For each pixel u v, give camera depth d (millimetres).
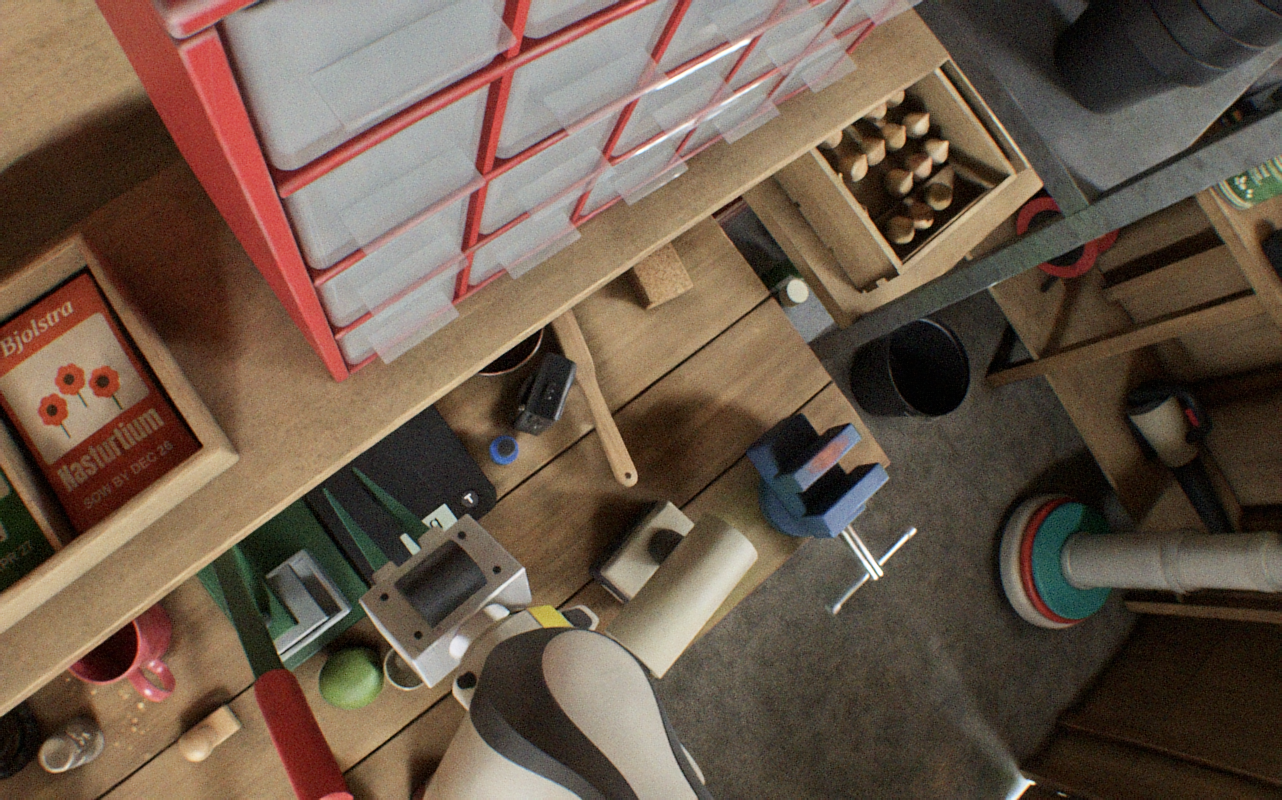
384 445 802
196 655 736
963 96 996
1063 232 618
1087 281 2013
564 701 345
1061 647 2050
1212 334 1875
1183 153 499
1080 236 605
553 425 869
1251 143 446
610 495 871
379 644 784
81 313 344
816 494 852
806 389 954
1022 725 1976
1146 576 1643
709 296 942
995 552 2016
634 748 343
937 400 1903
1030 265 671
